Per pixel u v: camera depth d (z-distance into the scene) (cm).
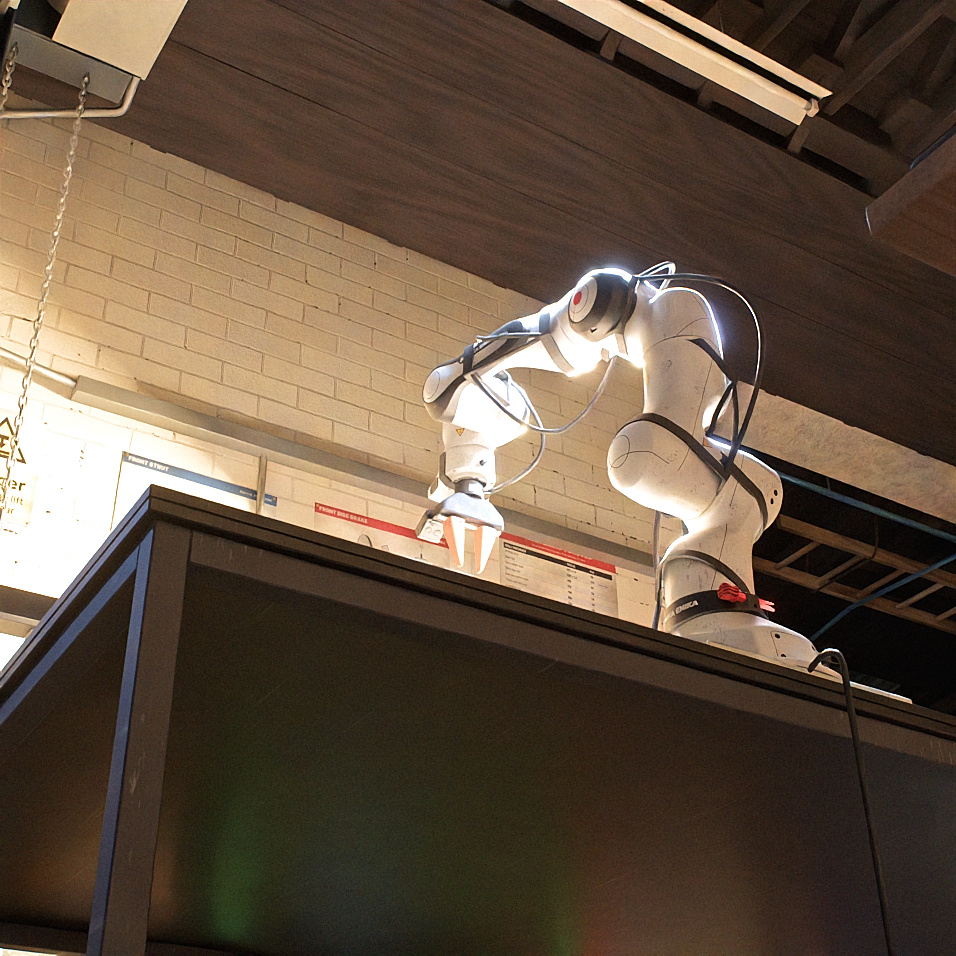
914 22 443.7
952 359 532.9
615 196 459.1
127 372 364.6
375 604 126.0
